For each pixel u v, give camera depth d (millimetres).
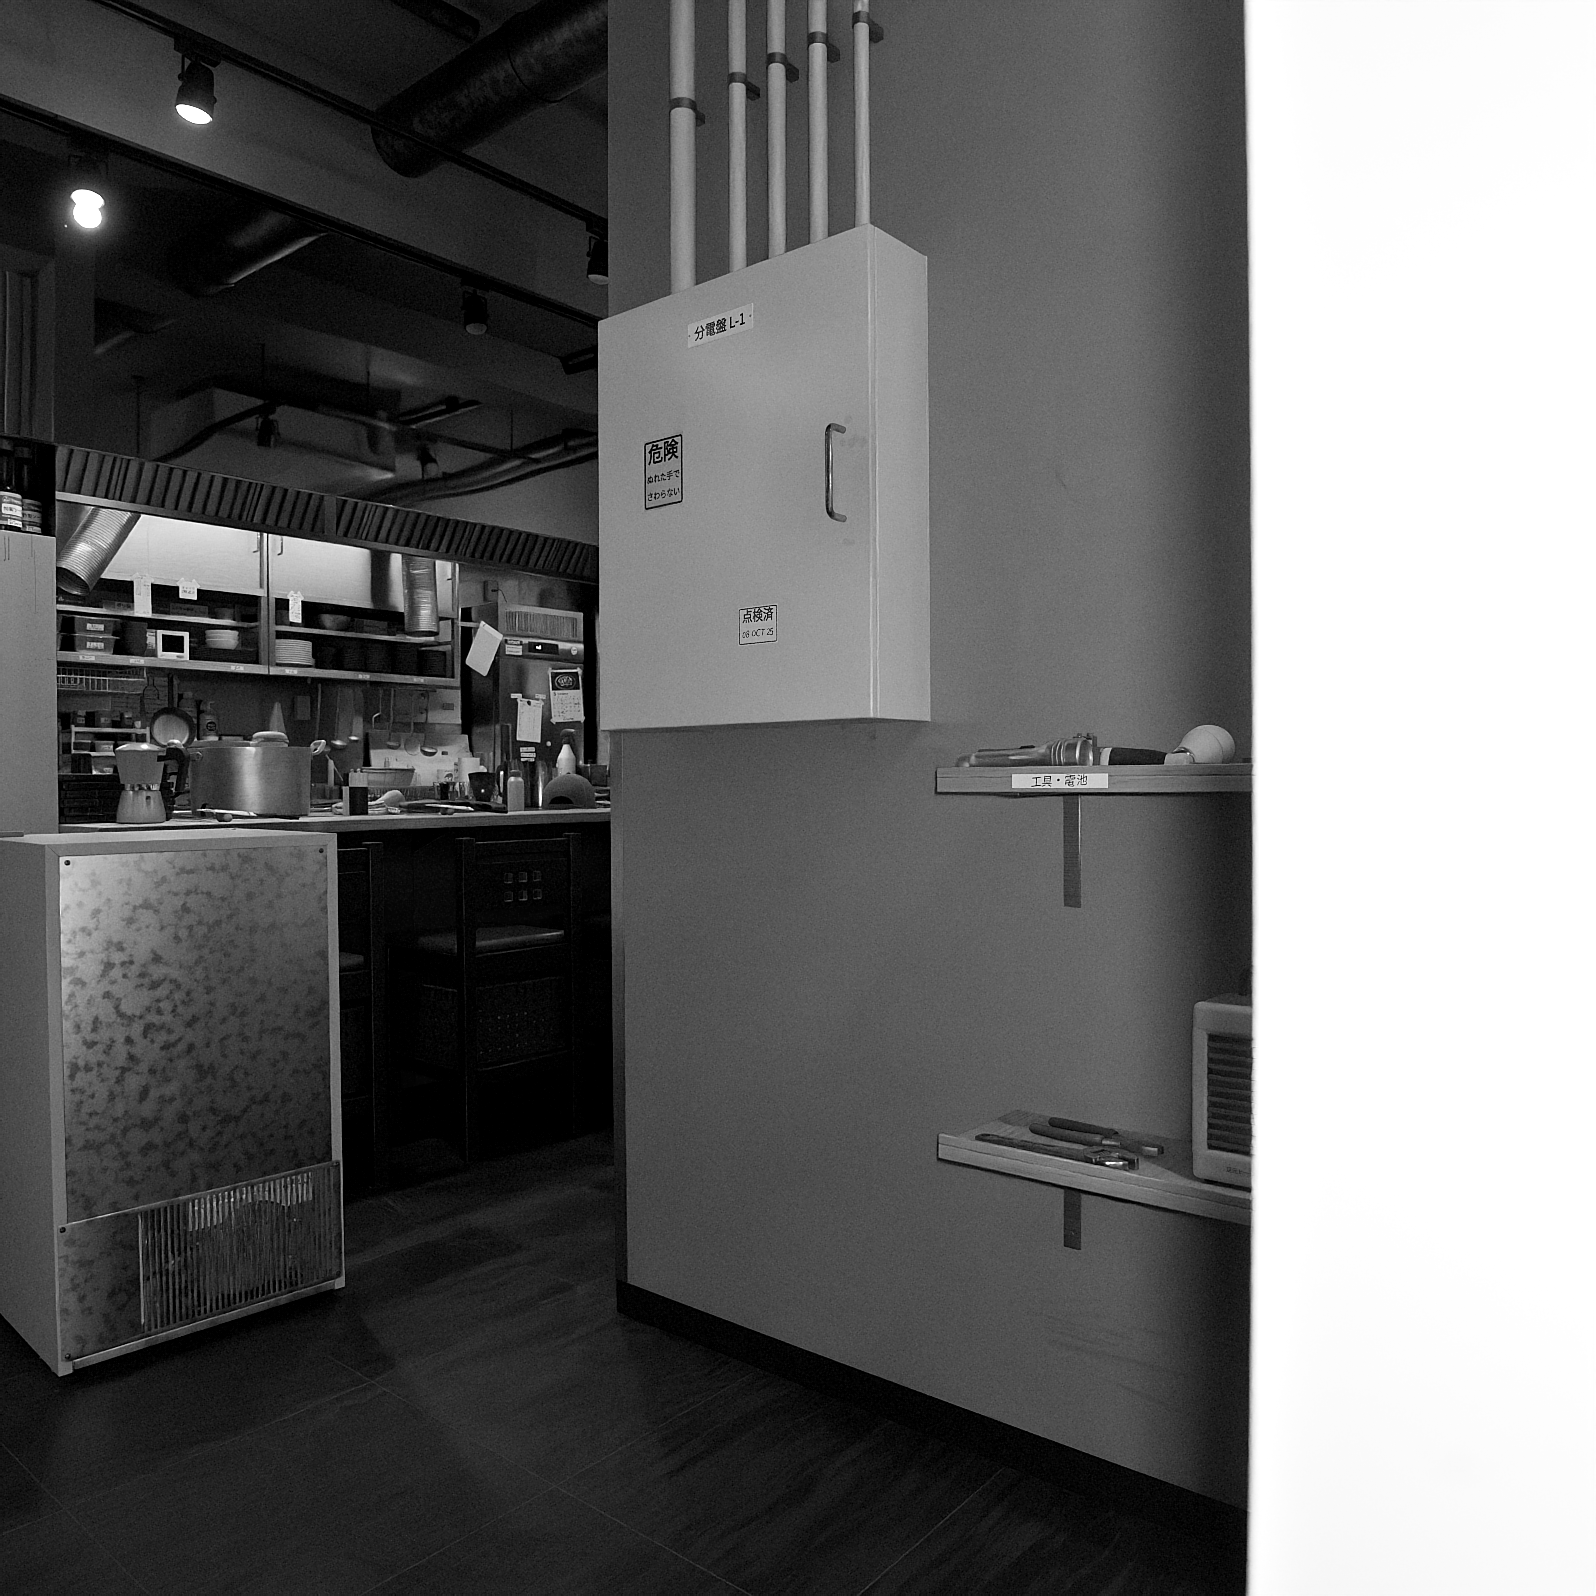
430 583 5974
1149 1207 1514
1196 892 1472
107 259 2687
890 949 1761
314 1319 2112
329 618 5991
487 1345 2016
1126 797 1528
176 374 2810
